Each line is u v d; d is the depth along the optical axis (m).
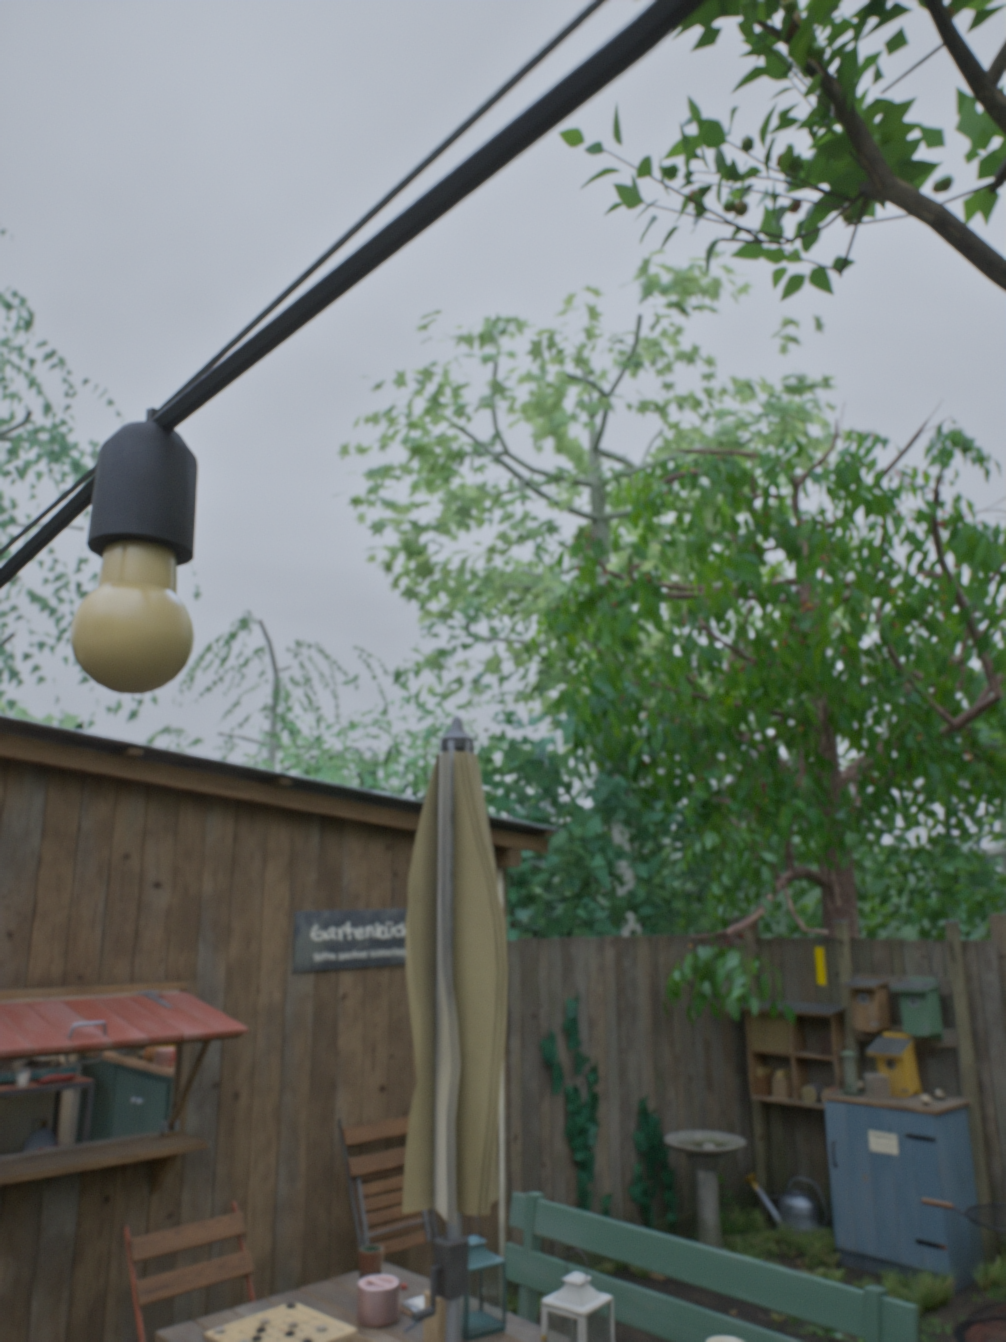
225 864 4.168
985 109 1.993
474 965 2.596
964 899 11.560
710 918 7.728
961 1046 5.437
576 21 0.243
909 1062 5.472
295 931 4.326
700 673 6.477
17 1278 3.366
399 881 4.775
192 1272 3.244
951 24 1.947
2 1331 3.308
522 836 5.255
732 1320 2.854
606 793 6.775
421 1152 2.517
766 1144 6.222
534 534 11.187
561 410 13.896
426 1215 4.334
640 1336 4.439
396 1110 4.529
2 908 3.543
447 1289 2.420
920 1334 4.445
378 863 4.711
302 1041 4.264
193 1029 3.457
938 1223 4.985
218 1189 3.896
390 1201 4.265
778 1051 6.105
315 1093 4.264
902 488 6.906
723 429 10.882
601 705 6.900
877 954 5.983
